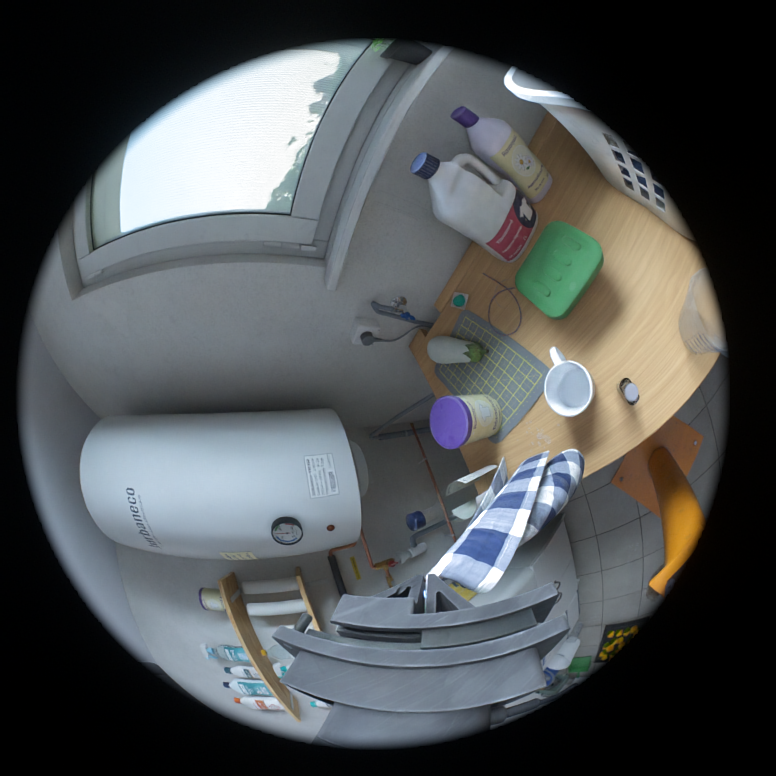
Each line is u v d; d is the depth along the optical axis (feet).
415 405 3.217
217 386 1.972
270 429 1.670
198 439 1.307
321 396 2.787
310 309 1.633
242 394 2.238
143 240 0.527
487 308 1.366
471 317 1.515
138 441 0.972
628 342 0.456
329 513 1.489
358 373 2.596
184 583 1.169
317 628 1.268
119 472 0.703
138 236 0.467
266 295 1.375
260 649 0.904
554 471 0.524
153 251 0.663
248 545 1.188
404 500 3.425
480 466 1.487
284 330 1.723
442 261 1.525
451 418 1.242
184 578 1.227
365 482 2.015
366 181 0.722
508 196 0.620
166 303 0.981
